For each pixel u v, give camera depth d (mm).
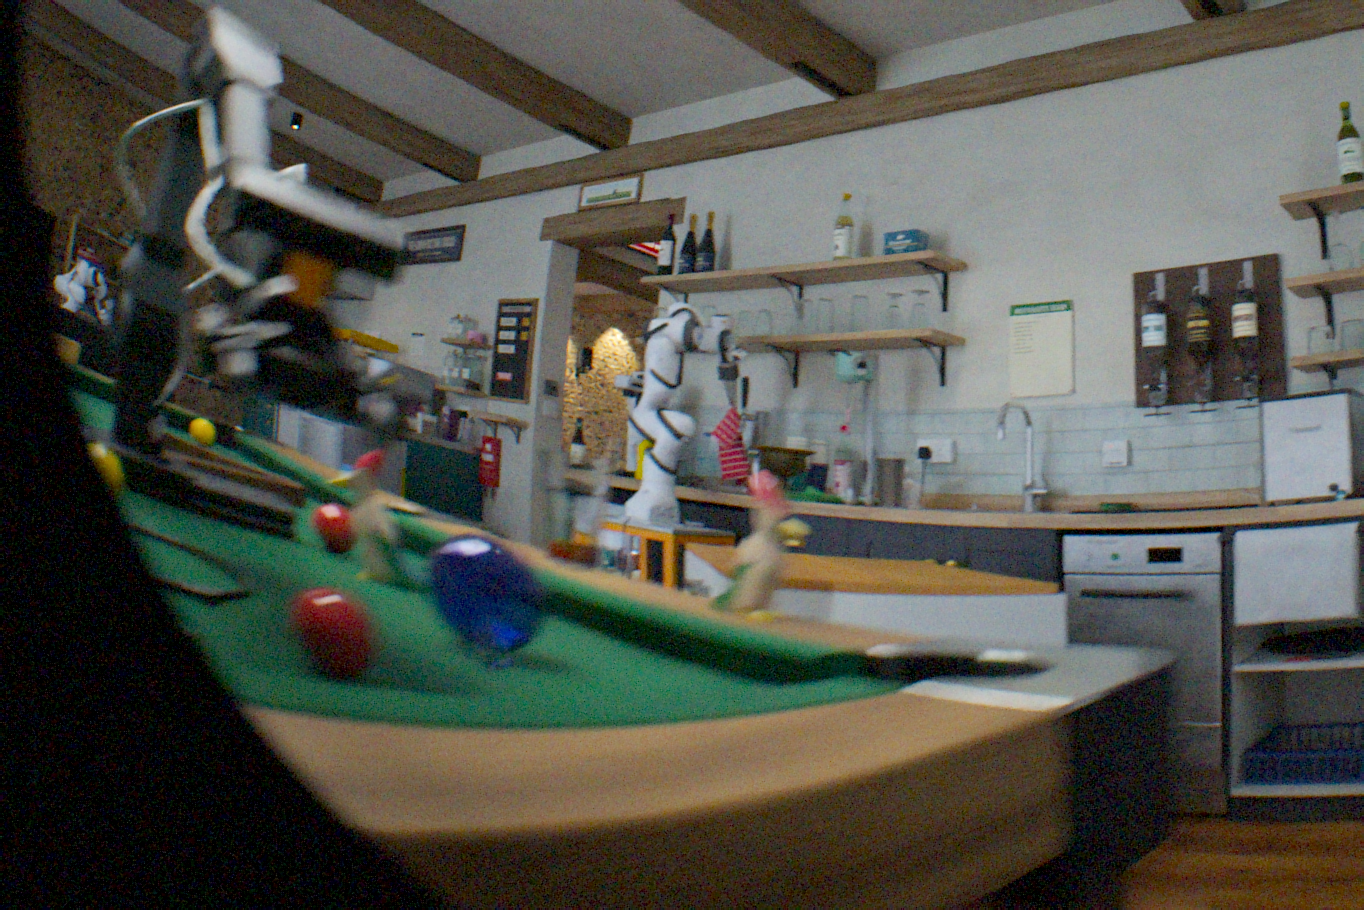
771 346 3613
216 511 498
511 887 131
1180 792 1993
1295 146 3216
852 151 4029
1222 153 3321
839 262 3552
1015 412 3240
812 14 3824
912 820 278
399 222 5719
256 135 558
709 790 220
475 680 373
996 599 1598
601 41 4007
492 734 213
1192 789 1988
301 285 407
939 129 3878
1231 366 2977
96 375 859
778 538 667
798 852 224
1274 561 2056
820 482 3268
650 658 566
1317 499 2684
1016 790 343
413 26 3580
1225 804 1934
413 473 3888
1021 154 3666
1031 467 3040
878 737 322
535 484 4163
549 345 4541
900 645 574
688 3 3366
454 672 373
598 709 286
